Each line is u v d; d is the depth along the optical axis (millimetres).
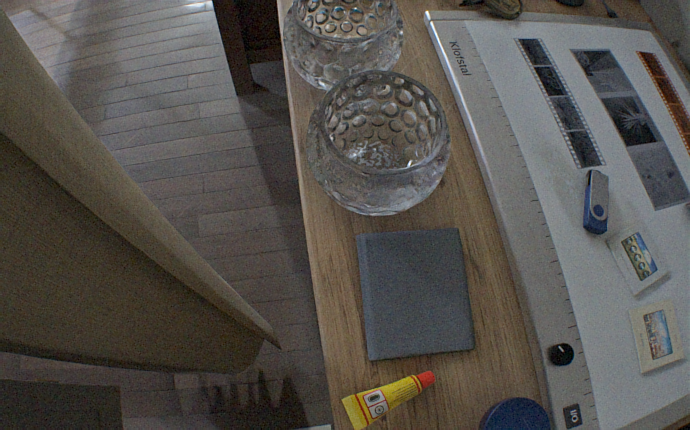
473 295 286
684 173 318
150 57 1481
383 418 252
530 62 358
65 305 245
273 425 998
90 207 200
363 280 285
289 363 1066
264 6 1139
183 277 349
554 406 240
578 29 386
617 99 347
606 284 274
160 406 1001
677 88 363
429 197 316
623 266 278
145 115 1369
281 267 1171
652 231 293
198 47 1501
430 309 278
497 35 371
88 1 1639
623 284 274
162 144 1322
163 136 1334
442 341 269
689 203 292
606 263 281
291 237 1207
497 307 283
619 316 264
